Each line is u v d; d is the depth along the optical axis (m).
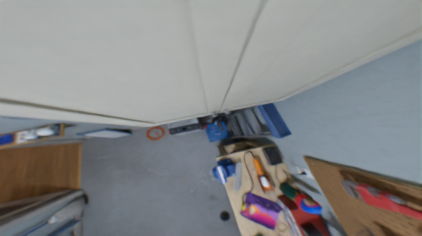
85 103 0.199
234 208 0.823
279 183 0.880
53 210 1.273
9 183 1.603
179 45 0.117
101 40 0.095
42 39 0.085
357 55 0.240
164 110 0.350
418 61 0.257
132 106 0.260
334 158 0.521
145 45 0.109
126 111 0.286
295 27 0.118
